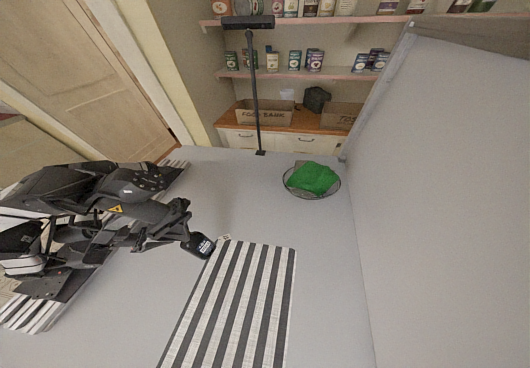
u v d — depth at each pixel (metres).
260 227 0.707
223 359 0.436
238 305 0.517
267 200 0.809
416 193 0.396
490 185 0.252
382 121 0.627
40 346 0.462
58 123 1.273
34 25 1.069
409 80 0.504
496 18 0.248
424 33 0.409
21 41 1.034
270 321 0.488
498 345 0.213
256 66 1.098
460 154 0.307
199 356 0.441
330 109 1.168
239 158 1.051
